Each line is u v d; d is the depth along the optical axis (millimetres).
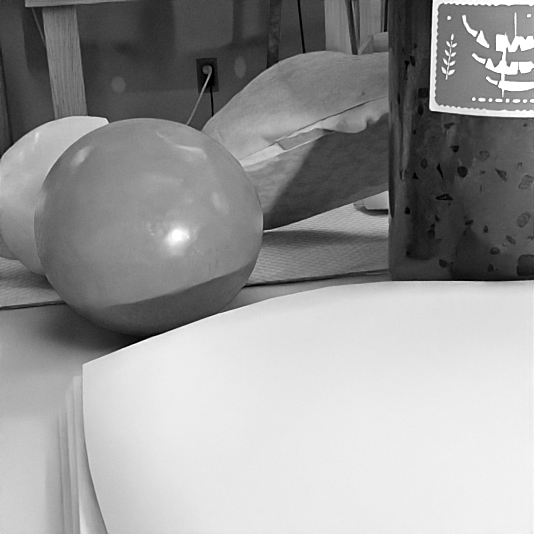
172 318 324
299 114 390
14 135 3238
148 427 235
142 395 251
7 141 3141
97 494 216
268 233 454
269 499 195
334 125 386
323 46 3321
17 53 3163
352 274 396
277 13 2606
